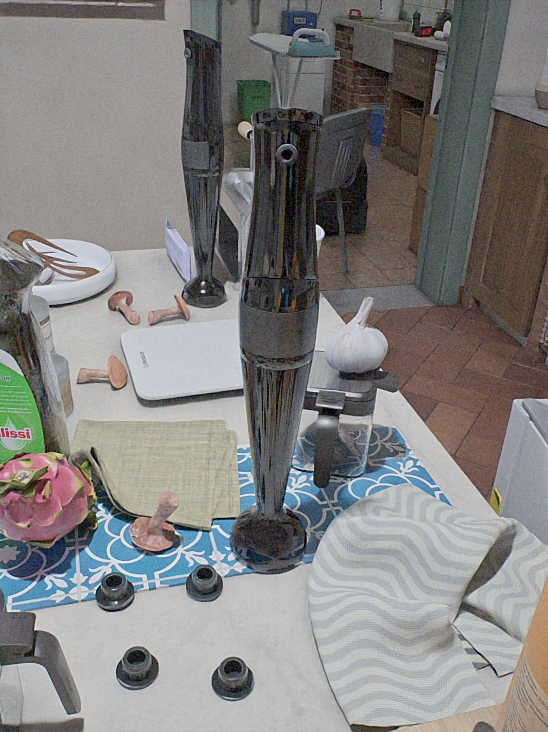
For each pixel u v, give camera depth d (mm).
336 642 524
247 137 1260
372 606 530
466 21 2828
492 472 2215
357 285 3455
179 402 820
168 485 680
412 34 5238
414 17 5120
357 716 478
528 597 568
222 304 1056
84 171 2606
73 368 878
